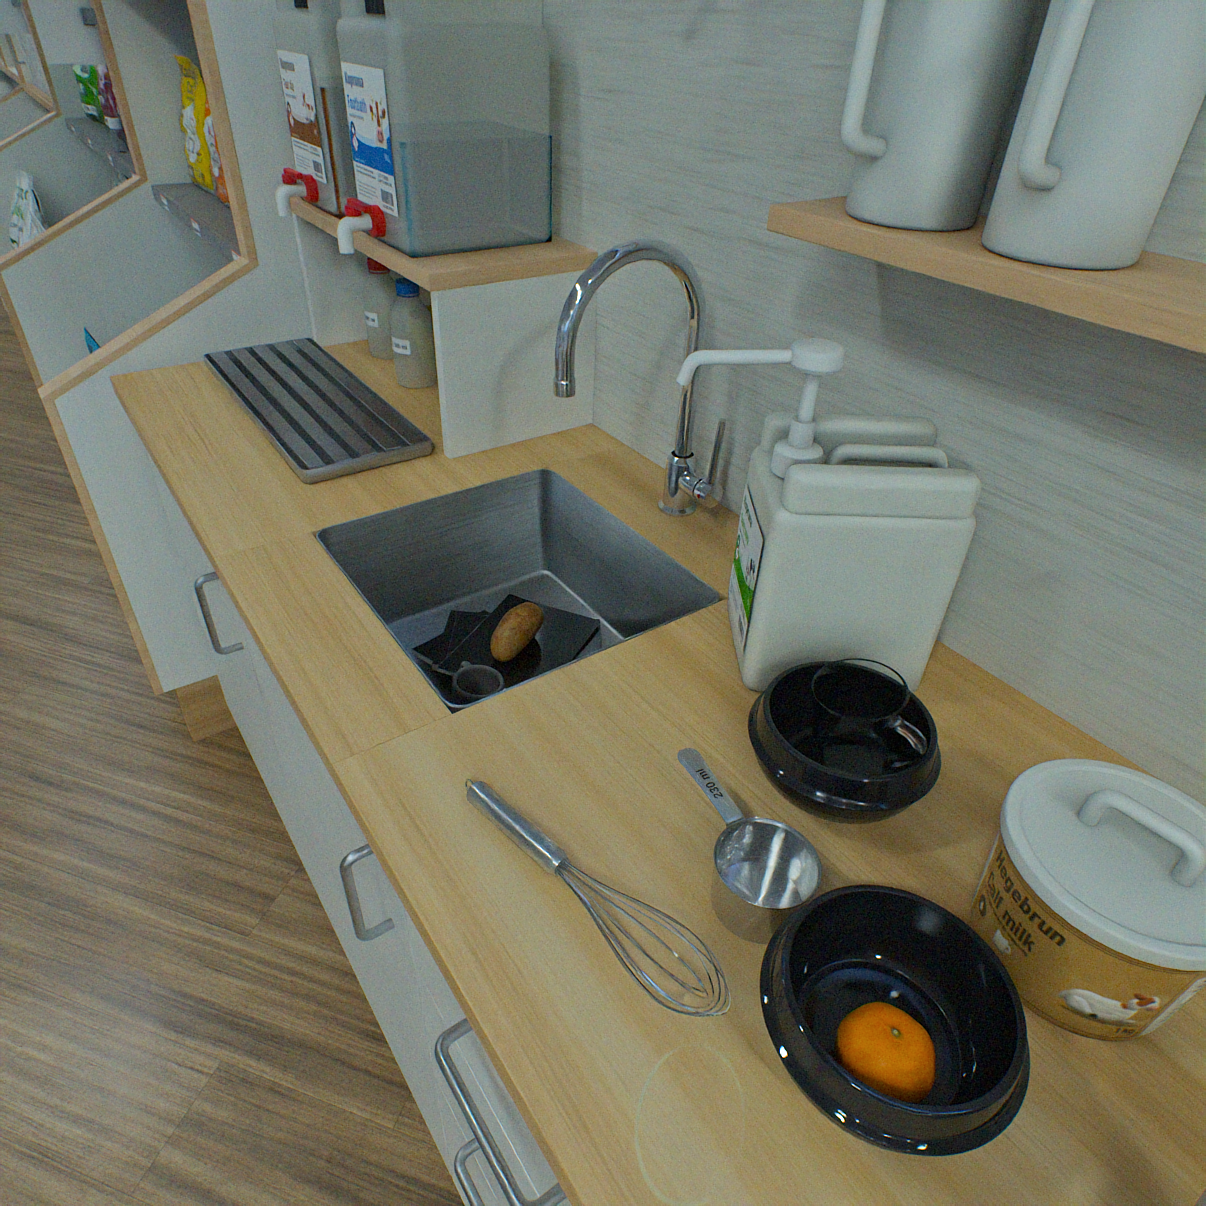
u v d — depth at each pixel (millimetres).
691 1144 497
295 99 1267
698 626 917
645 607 1117
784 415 780
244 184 1434
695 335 984
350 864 769
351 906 803
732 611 884
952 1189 484
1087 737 797
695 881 648
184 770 1882
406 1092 1345
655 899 633
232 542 1021
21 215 2961
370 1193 1230
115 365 1459
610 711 801
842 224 677
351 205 1108
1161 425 663
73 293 2156
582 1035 547
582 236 1219
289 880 1658
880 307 841
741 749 766
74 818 1763
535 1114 507
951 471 696
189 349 1515
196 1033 1409
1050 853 536
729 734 781
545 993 570
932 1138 453
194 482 1142
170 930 1561
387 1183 1241
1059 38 485
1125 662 748
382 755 743
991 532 818
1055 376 719
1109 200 543
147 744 1942
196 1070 1361
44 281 2108
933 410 828
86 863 1673
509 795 711
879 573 733
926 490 688
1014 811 562
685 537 1072
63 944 1531
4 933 1544
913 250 633
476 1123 602
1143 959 487
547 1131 500
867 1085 456
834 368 677
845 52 785
